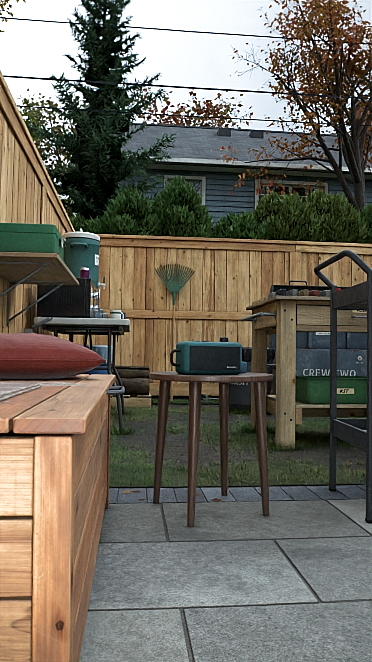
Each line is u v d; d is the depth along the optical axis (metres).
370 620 1.061
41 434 0.652
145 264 6.258
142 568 1.318
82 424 0.642
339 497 1.998
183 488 2.111
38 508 0.638
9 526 0.639
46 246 2.239
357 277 6.505
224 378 1.645
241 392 4.719
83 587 0.907
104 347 4.732
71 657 0.660
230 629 1.025
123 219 7.079
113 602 1.132
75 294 3.468
